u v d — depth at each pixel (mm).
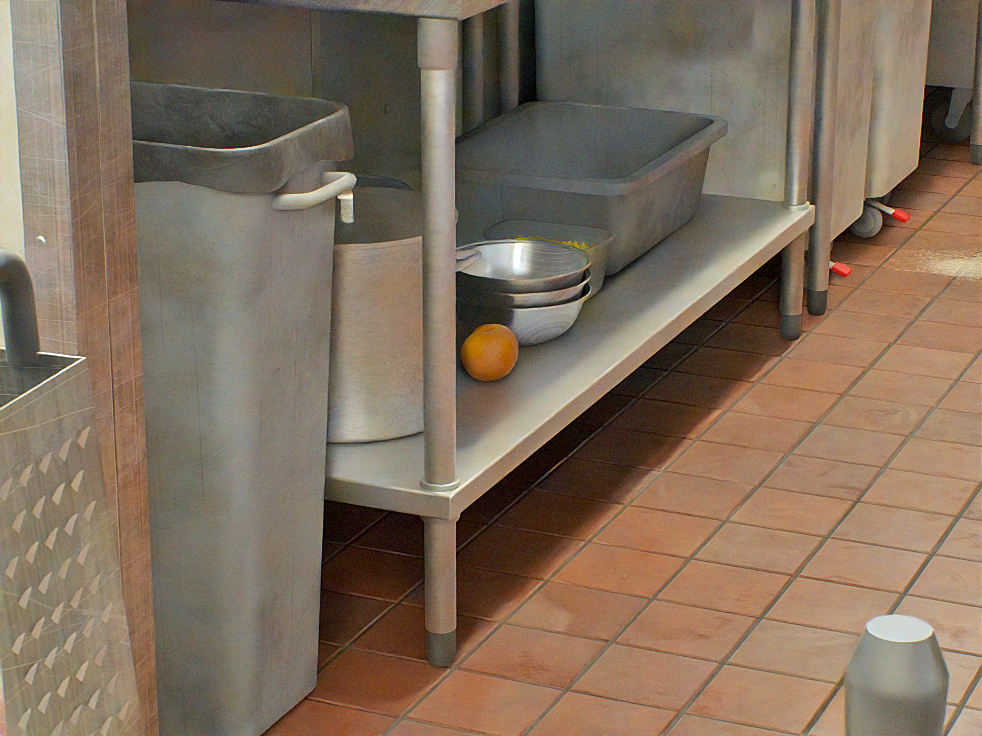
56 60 2134
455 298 3469
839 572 3602
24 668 951
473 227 4165
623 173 4537
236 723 3067
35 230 2194
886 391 4358
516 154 4480
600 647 3361
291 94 4230
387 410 3372
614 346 3786
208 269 2860
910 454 4062
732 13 4752
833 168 4695
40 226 2191
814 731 3126
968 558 3653
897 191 5671
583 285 3769
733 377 4429
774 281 4999
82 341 2218
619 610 3476
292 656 3147
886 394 4342
